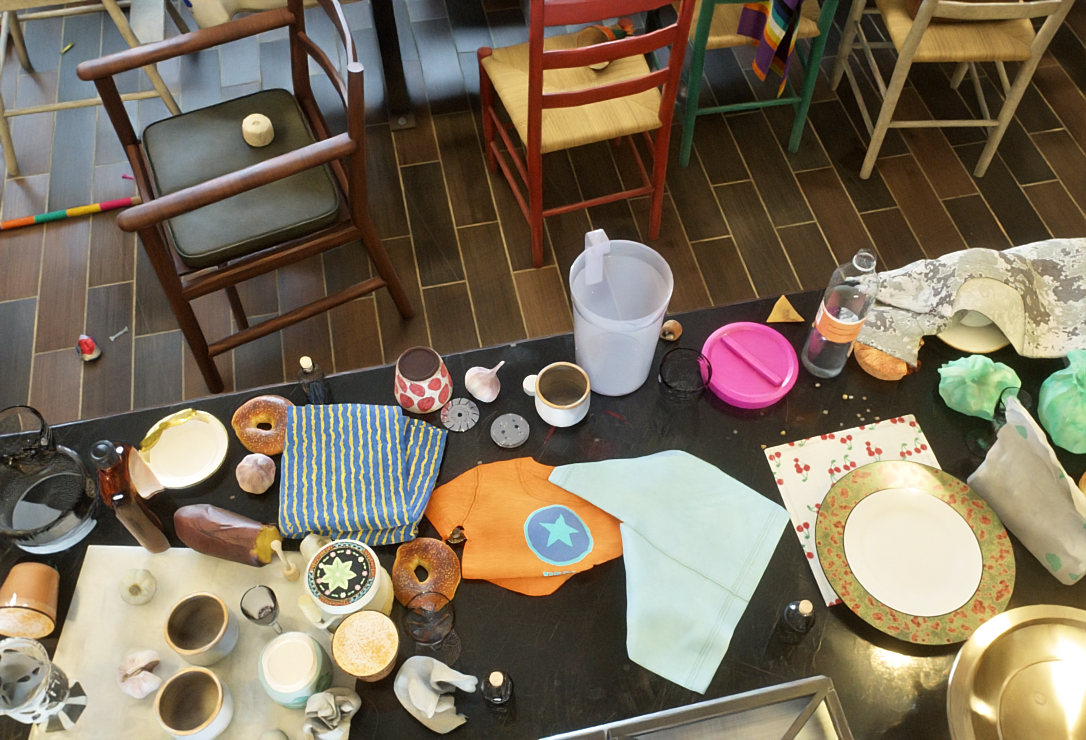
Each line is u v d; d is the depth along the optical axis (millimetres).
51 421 2512
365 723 1210
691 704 1223
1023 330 1481
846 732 1159
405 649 1261
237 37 2363
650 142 2681
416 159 3034
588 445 1427
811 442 1430
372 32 3373
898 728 1207
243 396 1473
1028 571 1321
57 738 1200
